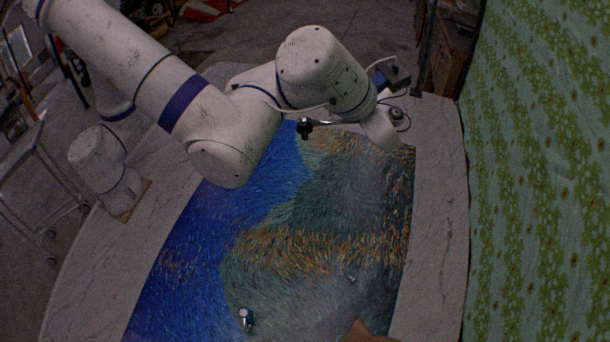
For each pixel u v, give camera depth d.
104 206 0.772
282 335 0.576
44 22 0.212
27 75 3.930
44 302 1.119
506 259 0.452
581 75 0.225
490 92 0.706
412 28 3.477
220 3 4.398
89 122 2.446
